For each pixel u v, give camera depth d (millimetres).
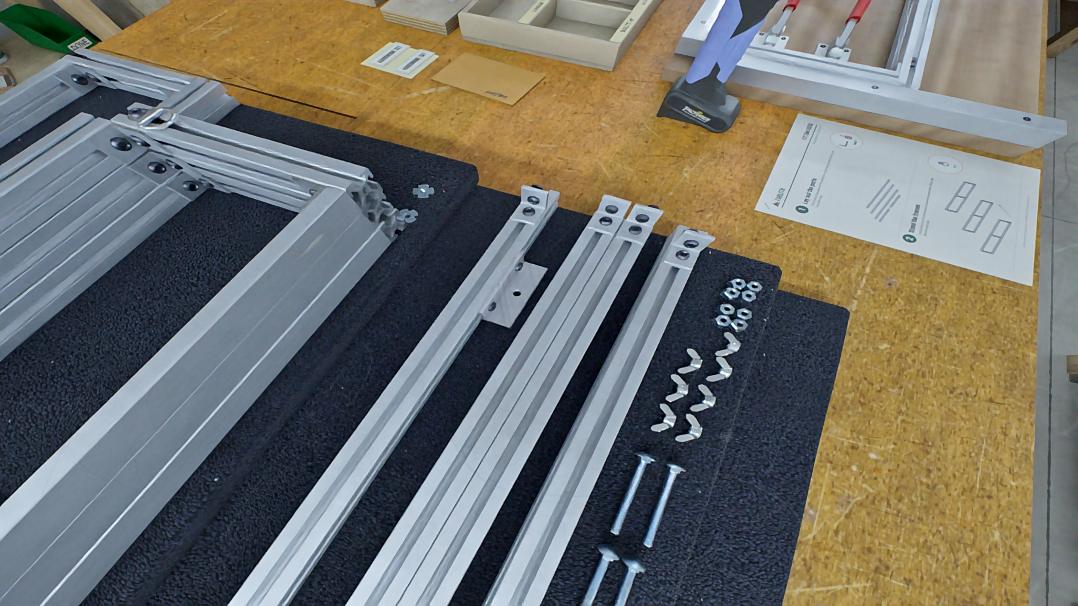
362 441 218
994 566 250
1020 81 423
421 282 288
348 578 211
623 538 218
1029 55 442
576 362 236
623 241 274
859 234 359
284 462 236
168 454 189
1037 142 375
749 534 238
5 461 215
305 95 446
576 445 216
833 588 245
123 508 181
